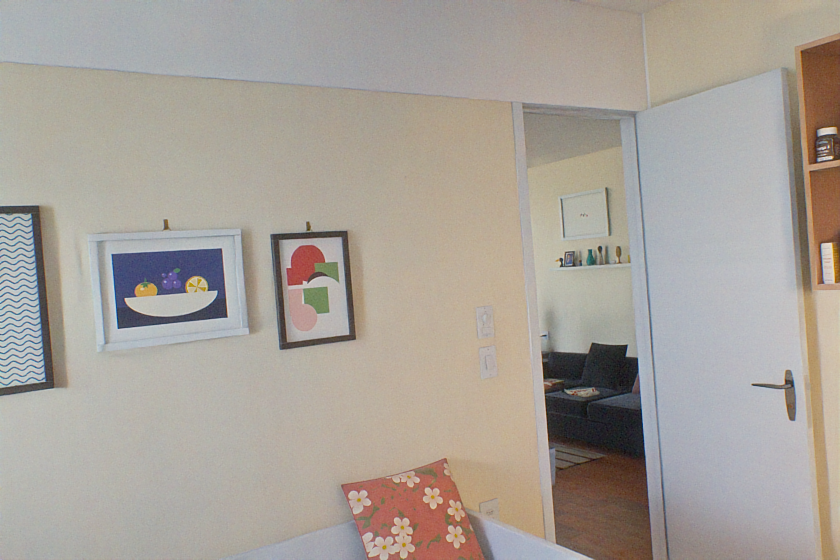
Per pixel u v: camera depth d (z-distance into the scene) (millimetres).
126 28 1995
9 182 1839
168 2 2059
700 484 2980
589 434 5496
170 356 2041
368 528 2206
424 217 2525
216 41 2132
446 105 2592
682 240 2967
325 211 2319
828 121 2339
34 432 1851
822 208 2302
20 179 1853
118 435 1960
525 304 2764
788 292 2560
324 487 2285
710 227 2838
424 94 2533
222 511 2107
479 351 2632
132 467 1977
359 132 2395
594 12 3007
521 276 2758
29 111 1869
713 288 2847
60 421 1885
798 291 2534
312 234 2268
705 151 2831
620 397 5528
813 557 2552
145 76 2029
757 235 2654
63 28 1909
